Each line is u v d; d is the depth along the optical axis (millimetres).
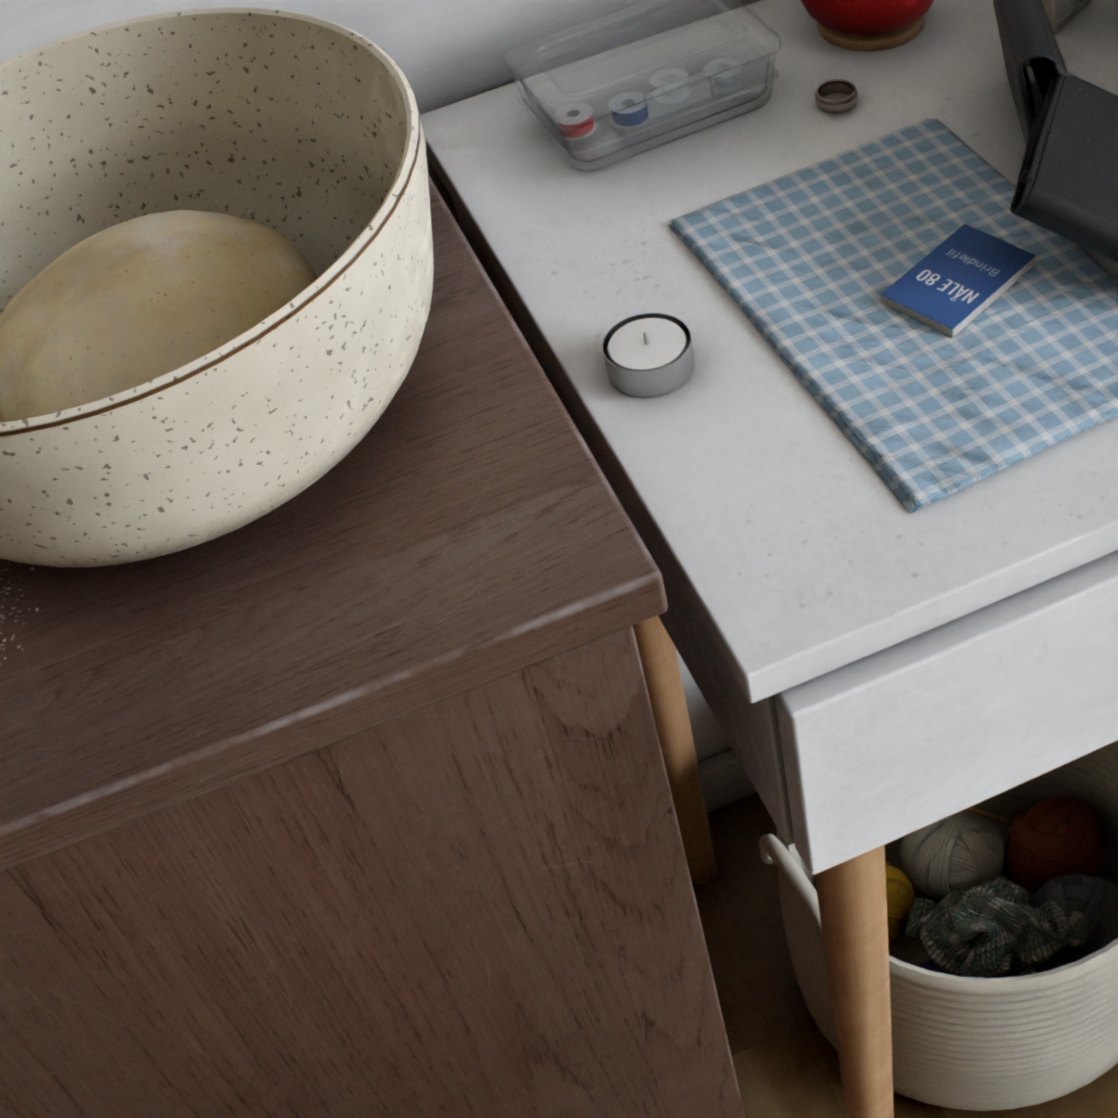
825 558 695
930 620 681
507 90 956
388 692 615
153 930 678
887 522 702
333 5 912
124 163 755
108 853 639
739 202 849
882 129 878
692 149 891
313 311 571
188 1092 764
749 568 698
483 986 786
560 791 707
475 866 722
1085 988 1125
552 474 665
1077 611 695
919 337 767
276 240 692
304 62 706
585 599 622
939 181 838
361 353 605
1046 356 747
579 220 866
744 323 795
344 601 640
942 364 753
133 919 669
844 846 750
